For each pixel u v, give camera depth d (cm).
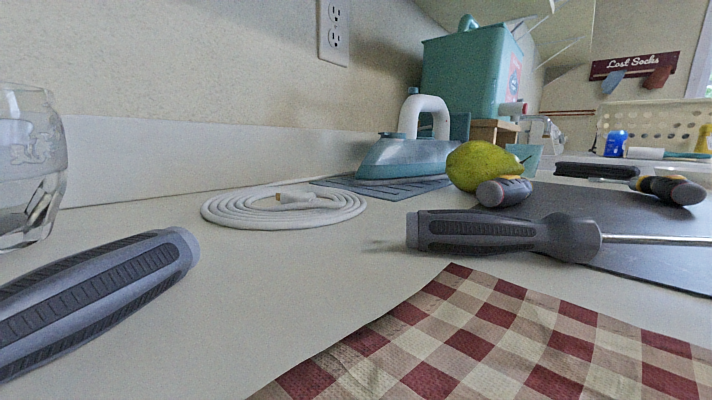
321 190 30.5
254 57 34.3
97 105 24.0
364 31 49.4
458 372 7.6
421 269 13.9
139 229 18.2
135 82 25.8
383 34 53.8
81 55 22.8
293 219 19.6
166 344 8.5
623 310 11.0
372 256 15.2
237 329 9.2
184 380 7.3
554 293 12.1
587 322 10.0
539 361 8.1
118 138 23.9
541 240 14.4
